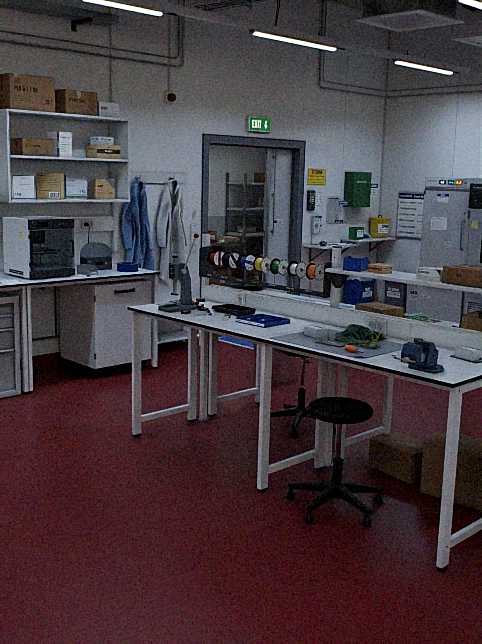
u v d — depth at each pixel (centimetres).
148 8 578.7
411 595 329.4
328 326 450.2
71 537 374.0
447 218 875.1
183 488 435.5
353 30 931.6
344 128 947.4
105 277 641.7
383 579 341.9
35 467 461.0
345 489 407.6
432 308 902.6
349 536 382.2
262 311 494.9
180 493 428.6
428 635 300.7
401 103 978.9
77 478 446.0
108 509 406.1
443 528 345.1
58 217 638.9
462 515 409.3
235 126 822.1
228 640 294.4
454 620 311.4
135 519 395.1
